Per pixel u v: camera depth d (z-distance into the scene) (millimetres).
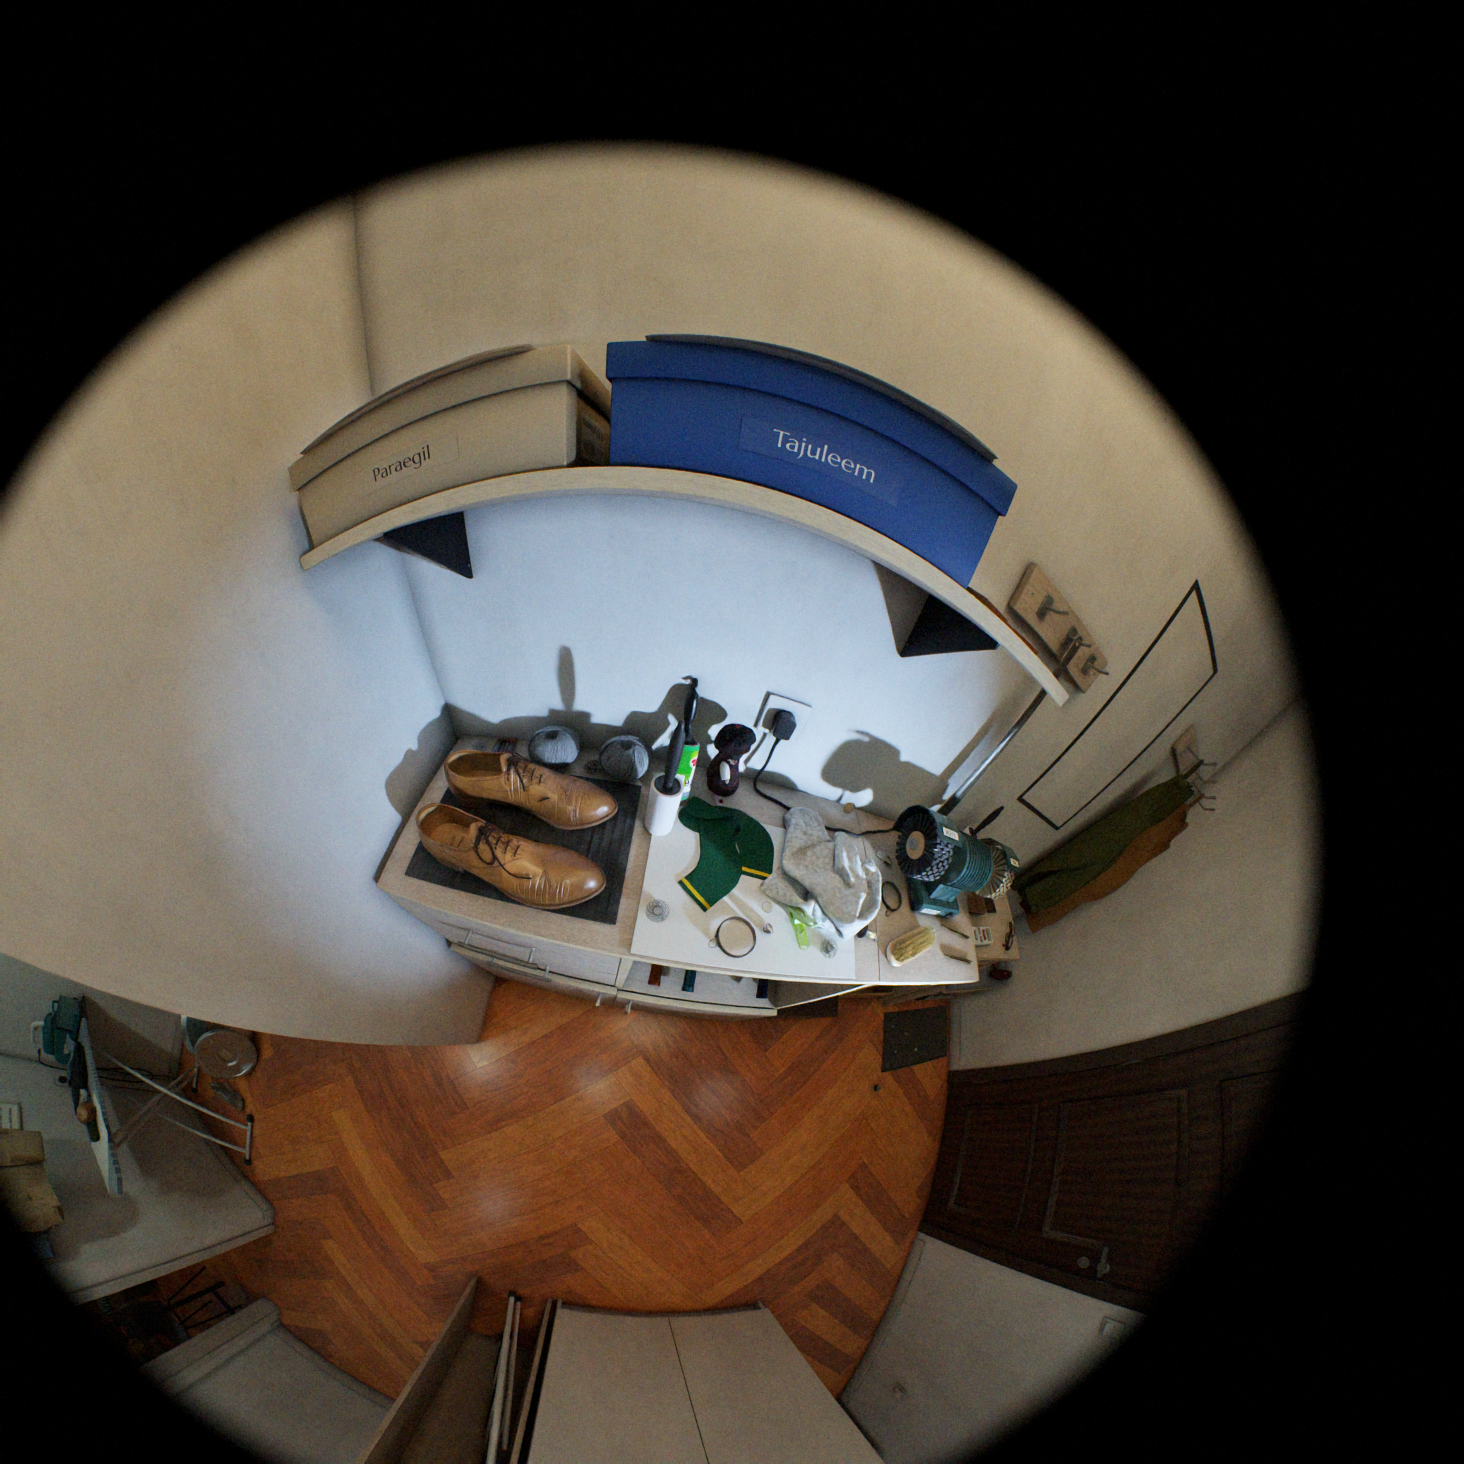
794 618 351
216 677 132
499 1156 847
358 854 463
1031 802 366
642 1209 744
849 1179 704
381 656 393
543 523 294
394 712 475
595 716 605
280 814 283
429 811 481
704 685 498
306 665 257
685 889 515
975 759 388
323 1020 365
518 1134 912
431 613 429
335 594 246
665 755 657
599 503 264
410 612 411
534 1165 842
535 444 112
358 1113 827
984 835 528
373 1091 905
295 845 318
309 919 353
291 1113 708
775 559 284
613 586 377
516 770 512
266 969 259
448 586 383
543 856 483
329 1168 612
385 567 304
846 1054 1060
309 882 352
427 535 239
